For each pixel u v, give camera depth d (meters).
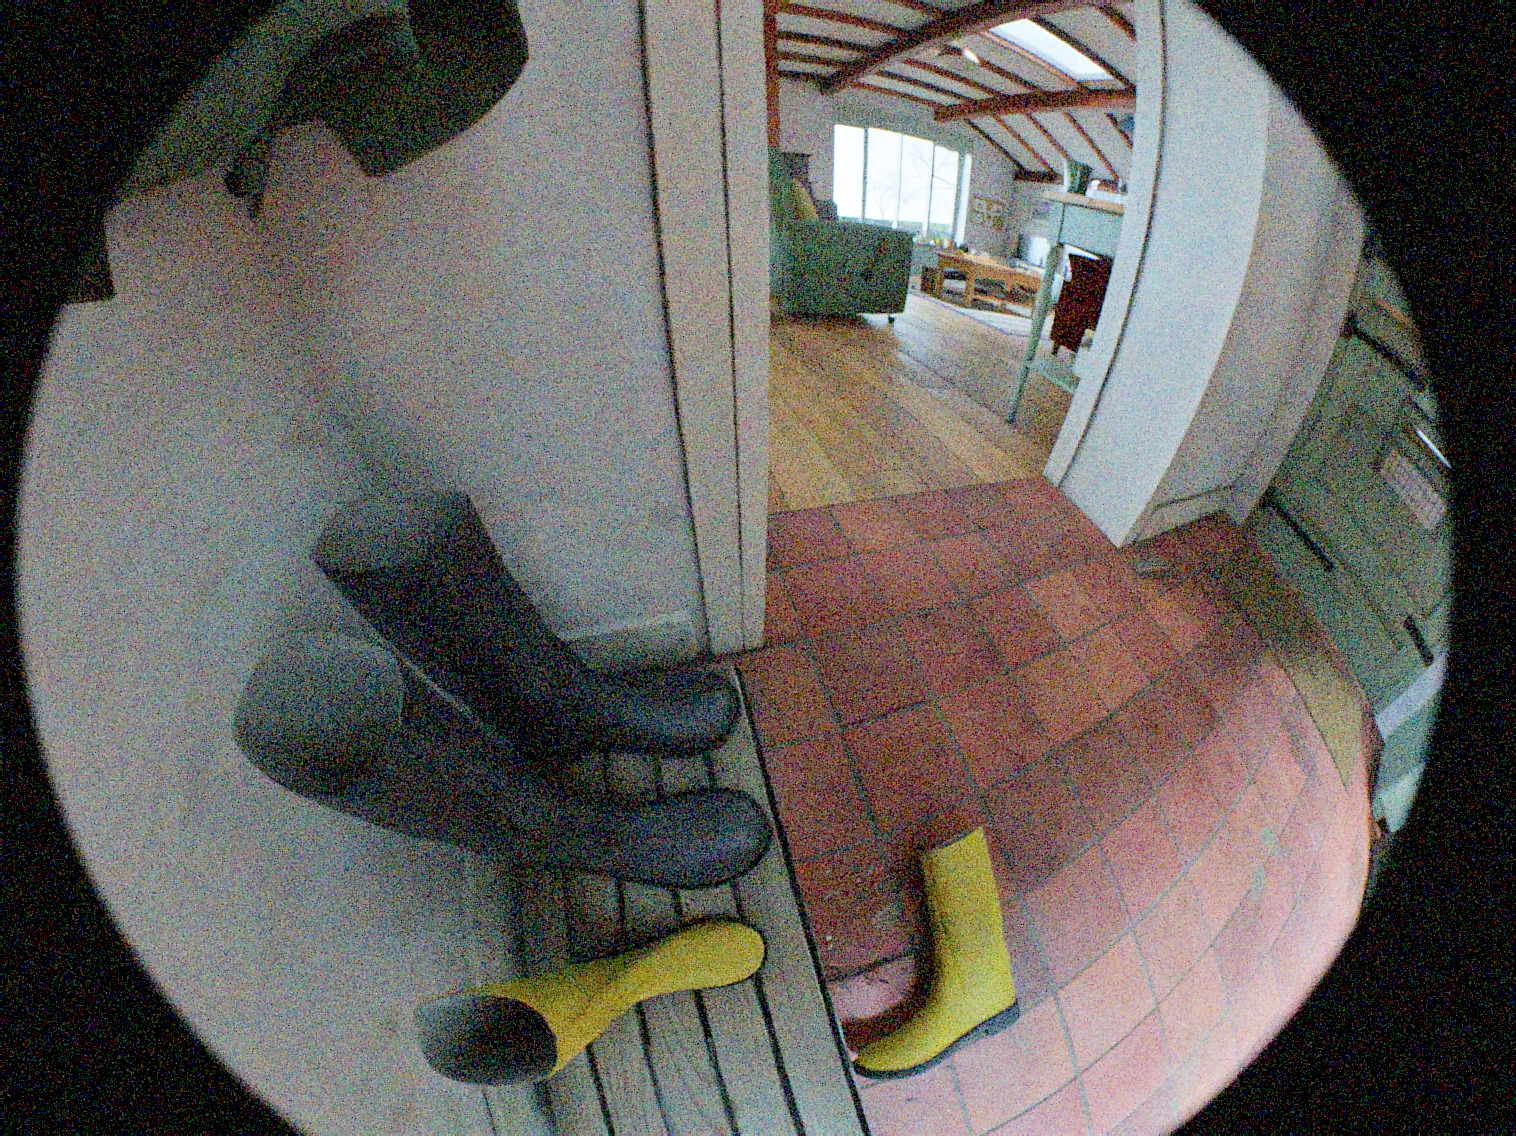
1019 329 2.448
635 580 0.489
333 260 0.167
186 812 0.059
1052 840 0.369
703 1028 0.257
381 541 0.249
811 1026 0.229
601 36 0.119
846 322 2.106
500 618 0.267
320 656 0.155
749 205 0.227
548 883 0.339
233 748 0.110
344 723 0.178
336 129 0.055
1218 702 0.428
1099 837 0.352
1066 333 1.796
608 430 0.348
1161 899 0.247
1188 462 0.606
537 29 0.101
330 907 0.128
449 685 0.285
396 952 0.160
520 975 0.273
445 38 0.060
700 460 0.377
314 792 0.097
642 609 0.529
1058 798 0.408
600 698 0.391
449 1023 0.101
